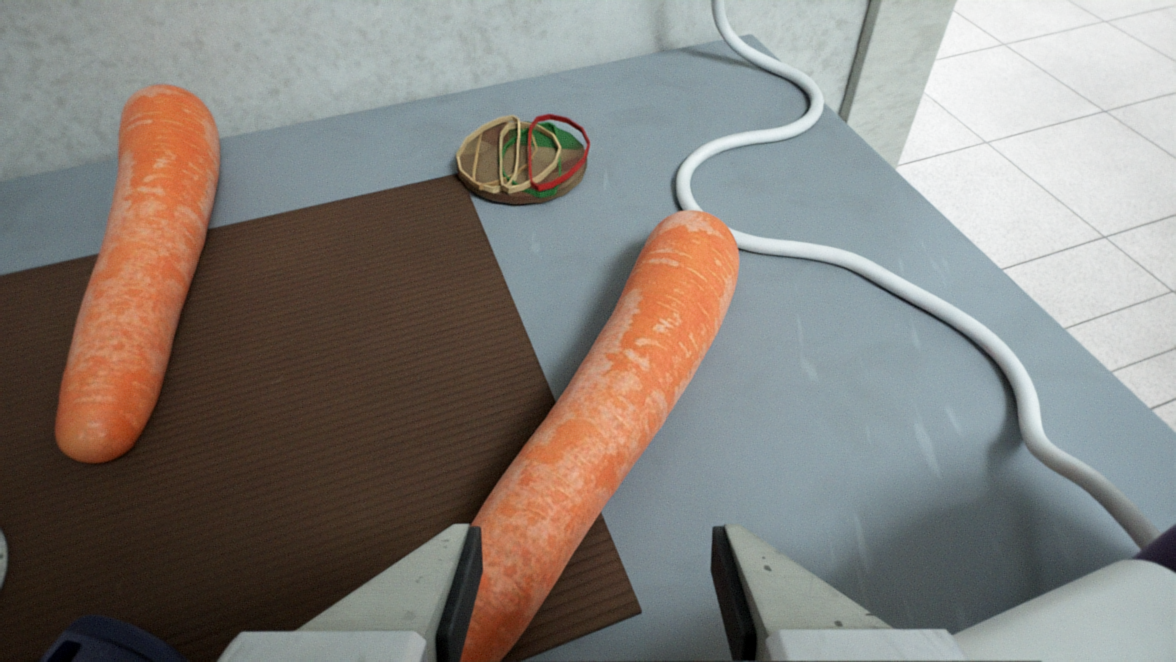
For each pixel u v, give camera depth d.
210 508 0.238
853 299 0.303
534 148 0.362
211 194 0.318
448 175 0.353
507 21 0.406
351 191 0.350
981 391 0.272
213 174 0.323
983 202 1.473
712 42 0.445
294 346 0.283
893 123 0.563
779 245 0.316
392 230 0.327
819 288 0.307
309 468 0.247
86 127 0.366
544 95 0.406
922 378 0.276
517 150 0.354
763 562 0.112
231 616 0.215
